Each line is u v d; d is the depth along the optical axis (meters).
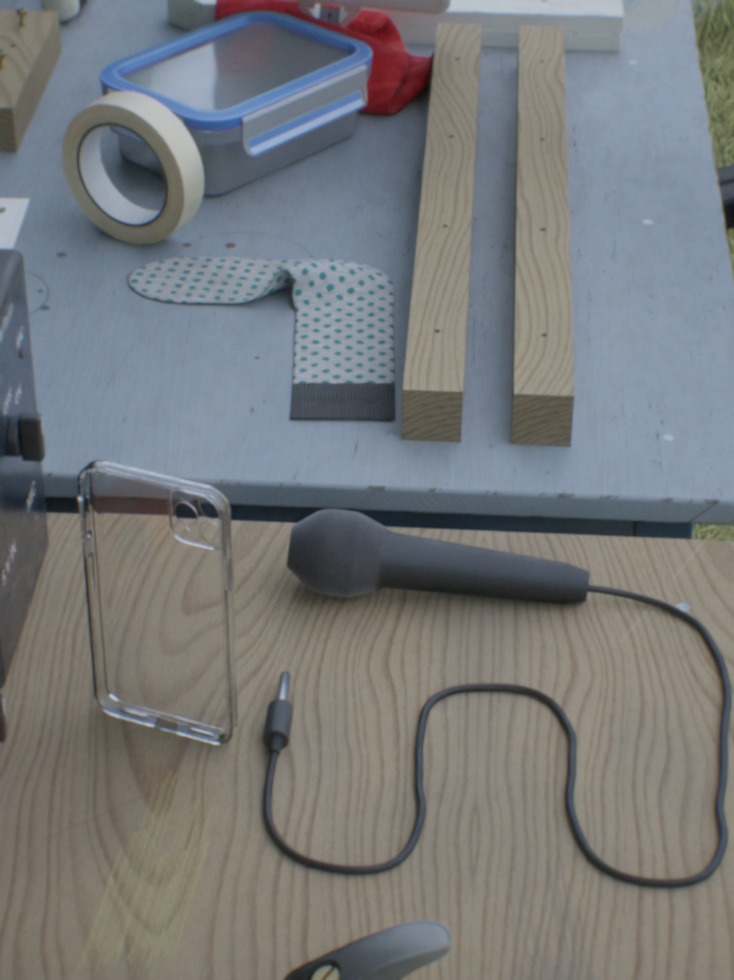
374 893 1.075
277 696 1.185
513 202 1.693
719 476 1.381
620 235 1.649
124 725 1.178
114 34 1.959
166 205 1.594
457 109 1.742
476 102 1.753
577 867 1.091
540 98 1.761
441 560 1.252
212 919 1.060
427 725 1.180
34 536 1.256
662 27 1.983
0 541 1.166
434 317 1.468
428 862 1.094
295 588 1.281
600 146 1.776
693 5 3.972
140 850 1.099
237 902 1.070
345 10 1.850
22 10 1.867
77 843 1.103
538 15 1.924
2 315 1.148
